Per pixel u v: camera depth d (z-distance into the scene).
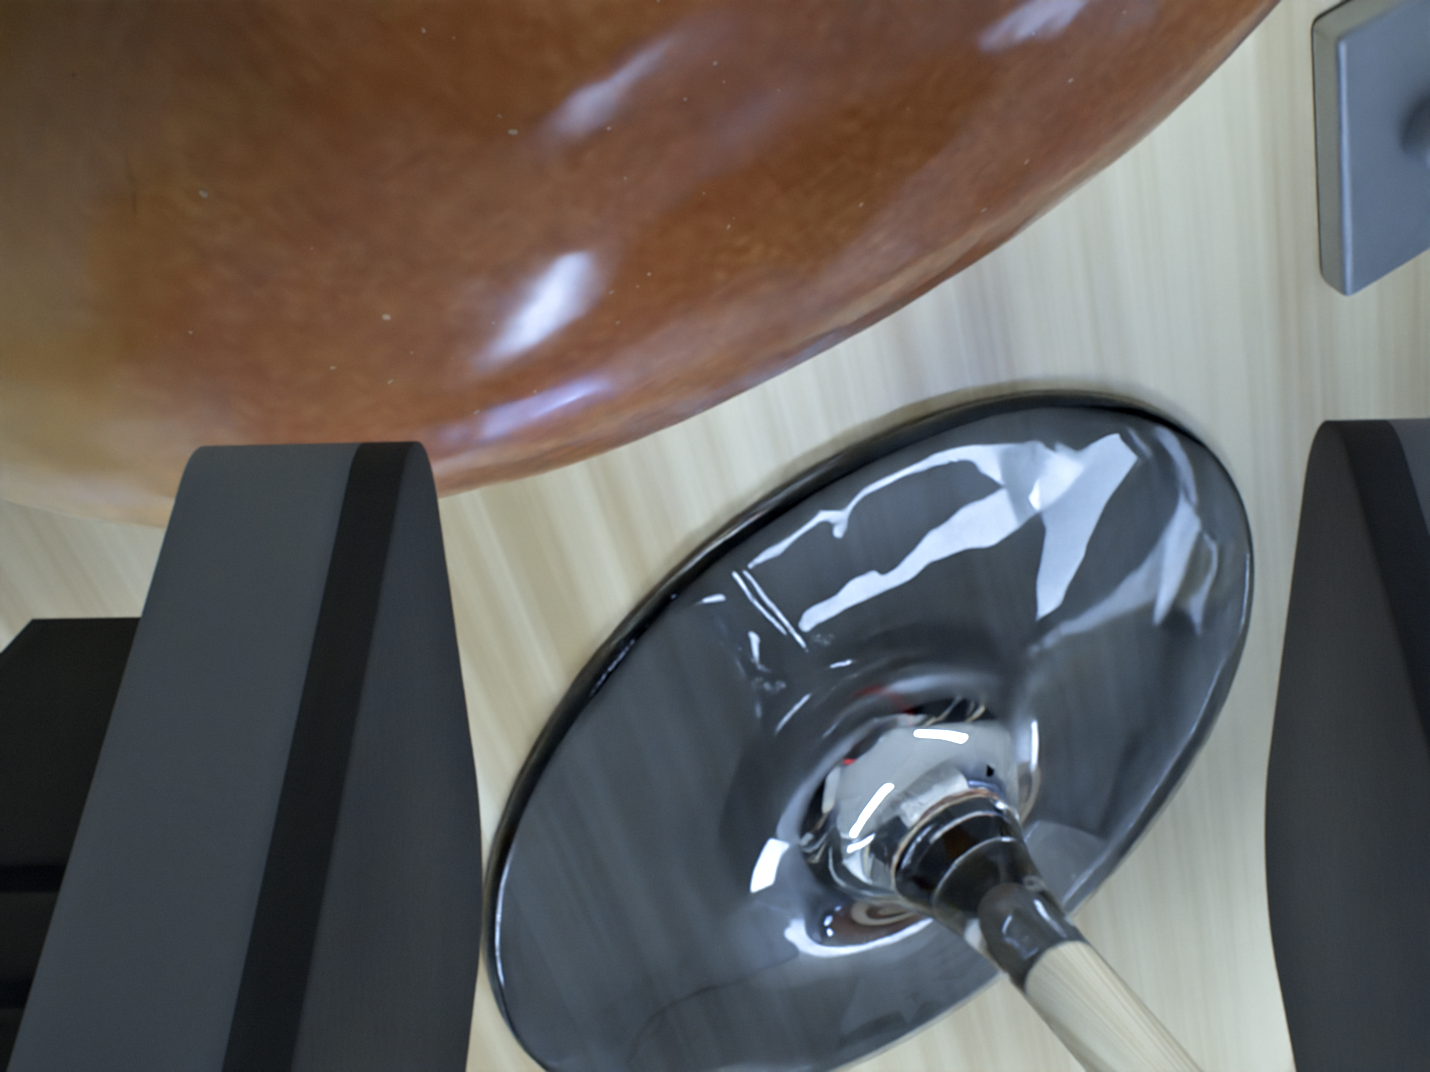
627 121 0.121
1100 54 0.131
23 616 0.181
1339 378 0.246
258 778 0.066
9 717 0.075
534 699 0.214
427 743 0.080
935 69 0.125
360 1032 0.068
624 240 0.125
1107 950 0.289
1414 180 0.226
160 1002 0.061
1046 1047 0.296
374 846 0.070
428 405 0.131
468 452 0.136
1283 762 0.086
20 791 0.072
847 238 0.131
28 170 0.124
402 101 0.119
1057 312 0.219
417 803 0.078
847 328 0.142
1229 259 0.226
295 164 0.121
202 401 0.130
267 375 0.128
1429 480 0.073
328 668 0.070
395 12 0.118
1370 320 0.243
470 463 0.138
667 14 0.119
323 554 0.073
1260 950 0.308
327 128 0.120
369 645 0.070
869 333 0.208
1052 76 0.130
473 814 0.090
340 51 0.119
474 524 0.199
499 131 0.120
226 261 0.124
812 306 0.136
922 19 0.123
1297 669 0.083
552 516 0.202
